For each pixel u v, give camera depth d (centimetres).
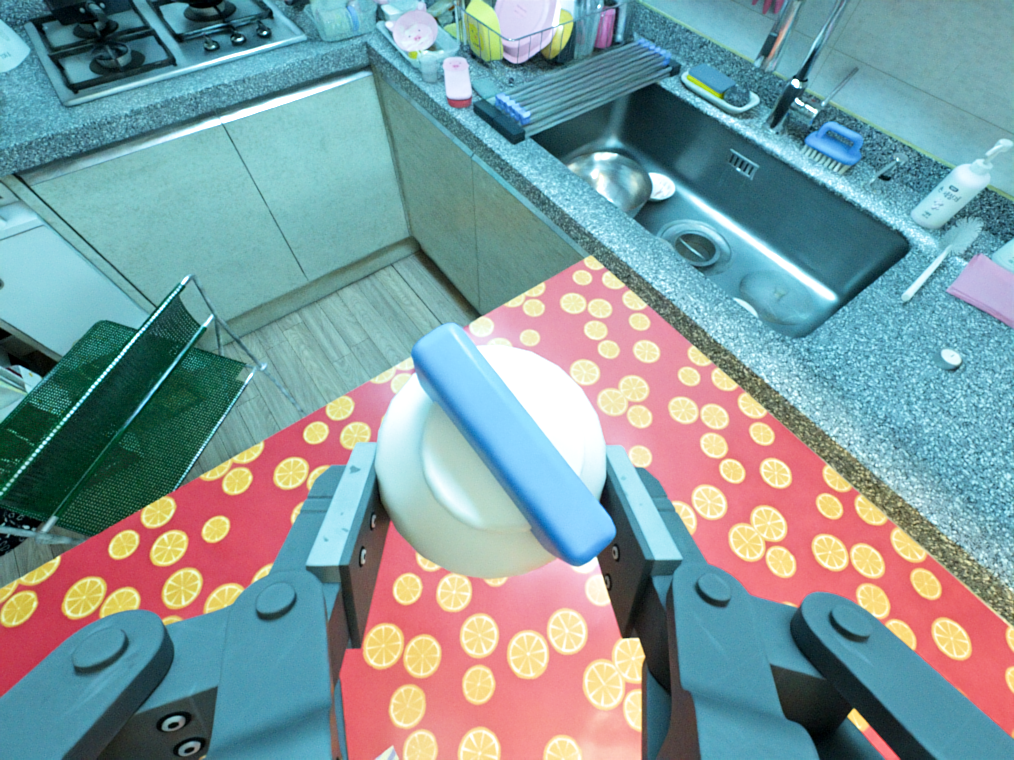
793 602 49.2
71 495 73.9
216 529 51.1
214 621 6.3
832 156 95.9
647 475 10.1
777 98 99.6
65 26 116.6
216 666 5.8
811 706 6.5
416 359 6.8
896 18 84.4
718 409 60.9
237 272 146.7
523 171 94.2
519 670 45.3
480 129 101.2
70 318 123.7
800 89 94.9
